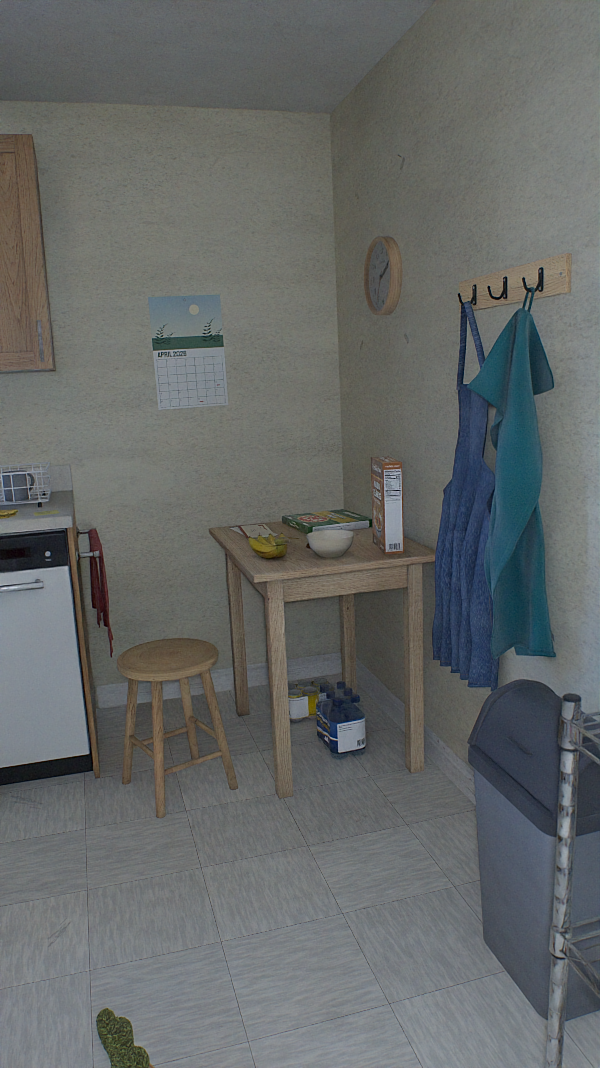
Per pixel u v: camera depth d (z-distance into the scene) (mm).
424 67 2195
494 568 1796
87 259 2846
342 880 2002
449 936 1777
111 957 1753
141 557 3107
